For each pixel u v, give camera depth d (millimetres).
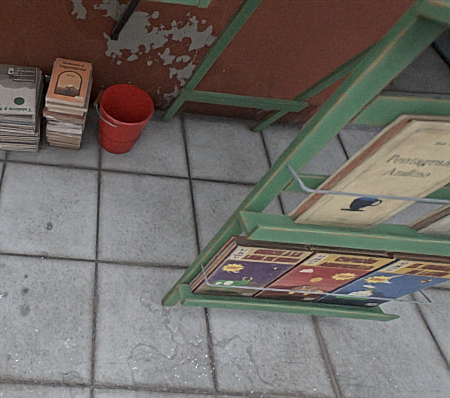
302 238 531
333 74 962
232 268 698
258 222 555
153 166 1225
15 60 1166
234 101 1106
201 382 888
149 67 1160
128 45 1080
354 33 1010
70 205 1112
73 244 1046
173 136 1308
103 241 1061
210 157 1274
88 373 872
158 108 1359
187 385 881
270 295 811
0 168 1156
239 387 891
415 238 526
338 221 556
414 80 1615
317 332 985
